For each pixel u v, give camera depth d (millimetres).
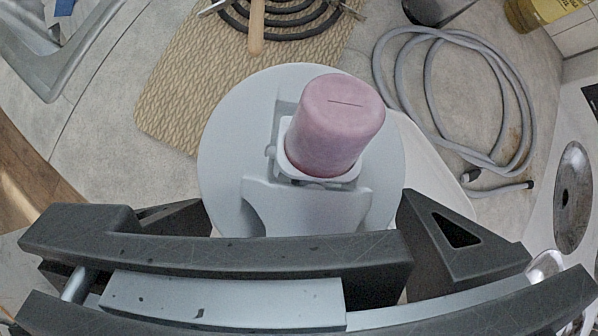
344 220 73
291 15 234
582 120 318
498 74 270
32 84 191
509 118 277
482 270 55
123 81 214
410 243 85
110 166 210
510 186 265
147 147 217
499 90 276
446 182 250
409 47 248
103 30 210
